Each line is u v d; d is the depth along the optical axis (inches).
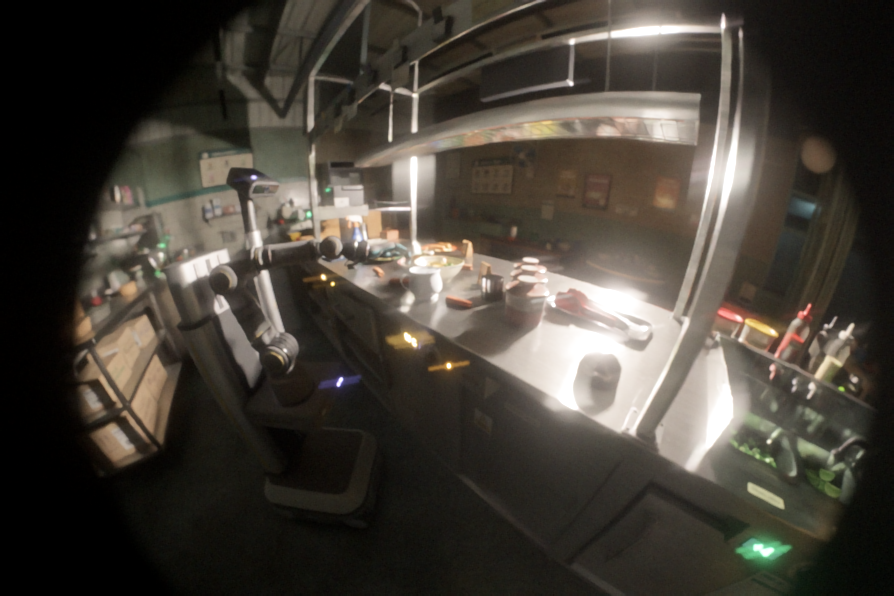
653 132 16.27
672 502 13.34
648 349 21.62
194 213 89.07
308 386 27.94
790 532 6.04
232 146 89.17
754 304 80.87
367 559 29.90
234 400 23.36
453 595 26.80
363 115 137.37
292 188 127.89
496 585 28.38
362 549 31.16
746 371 18.01
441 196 197.02
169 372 49.37
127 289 33.90
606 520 18.94
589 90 95.29
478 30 66.28
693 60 56.92
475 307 27.66
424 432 41.28
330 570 27.09
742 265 79.97
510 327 23.87
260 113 91.73
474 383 21.81
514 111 19.57
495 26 63.09
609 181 109.73
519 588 27.94
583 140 109.39
